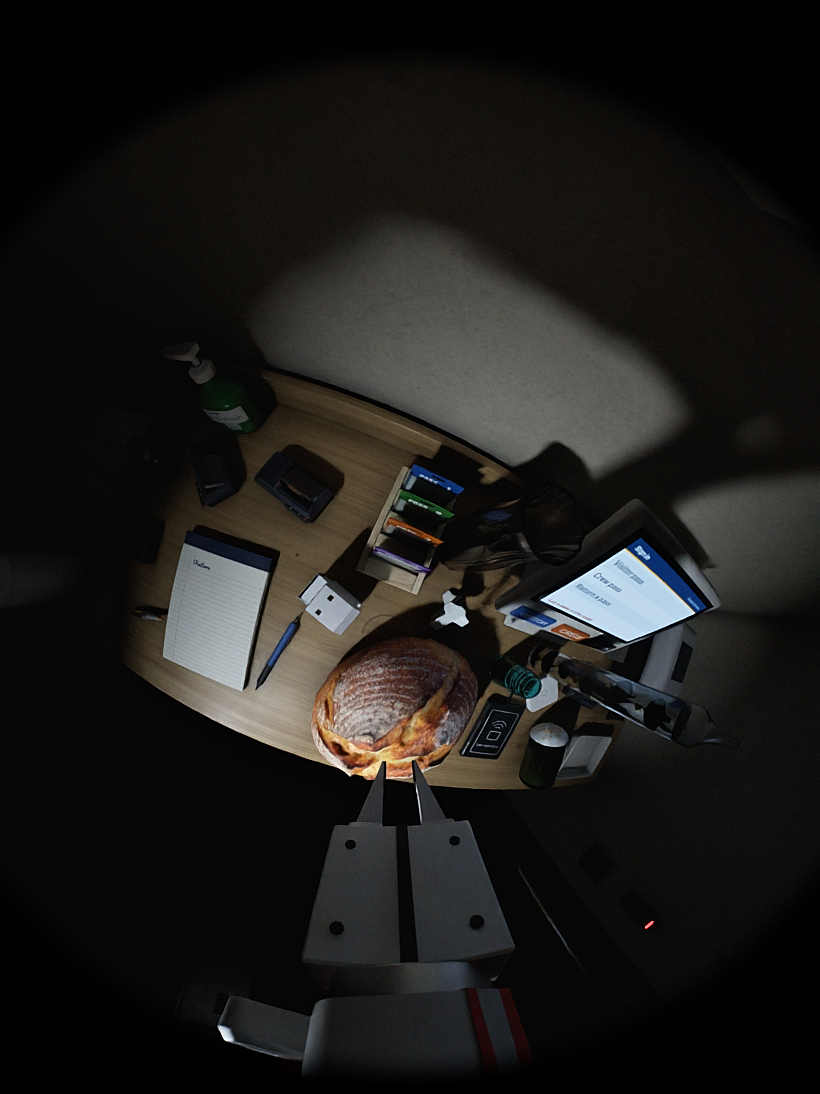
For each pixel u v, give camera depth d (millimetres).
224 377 220
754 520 140
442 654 311
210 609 292
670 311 65
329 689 273
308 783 1123
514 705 372
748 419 79
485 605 375
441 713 254
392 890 59
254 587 306
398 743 233
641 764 384
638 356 107
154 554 281
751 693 221
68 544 240
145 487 282
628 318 87
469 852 80
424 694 257
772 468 87
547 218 53
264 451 322
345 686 264
